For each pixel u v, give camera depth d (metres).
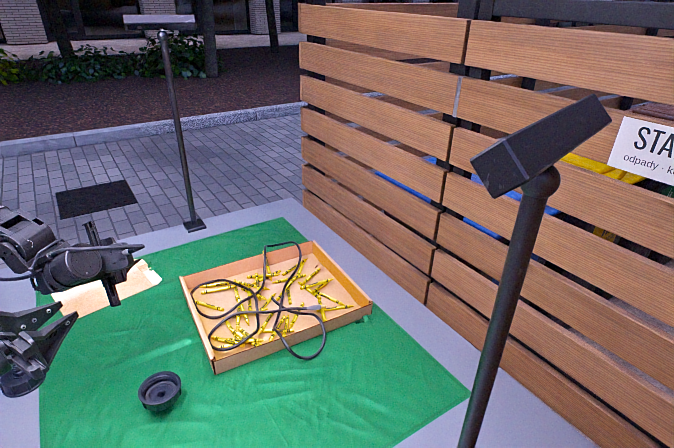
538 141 0.254
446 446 0.736
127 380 0.843
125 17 1.045
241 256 1.234
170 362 0.885
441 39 0.964
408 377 0.864
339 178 1.493
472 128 0.985
